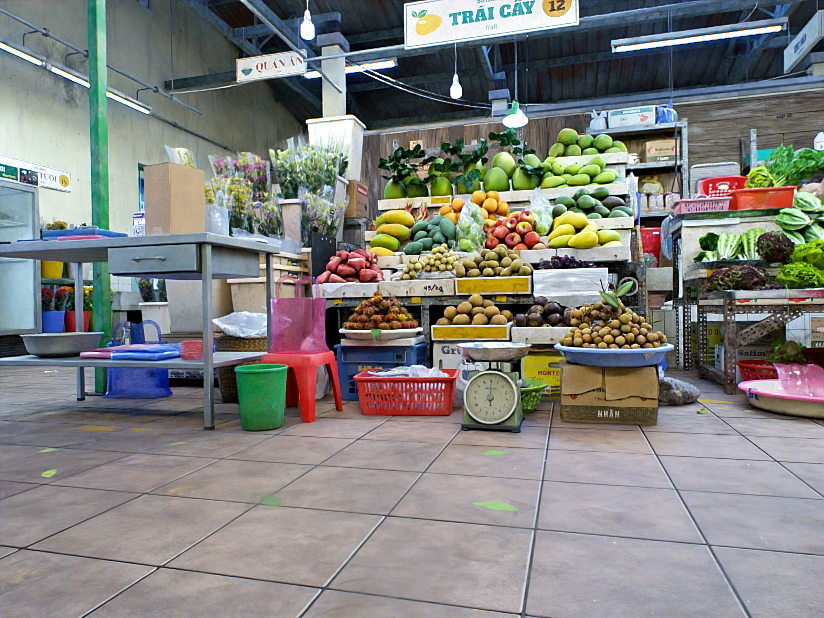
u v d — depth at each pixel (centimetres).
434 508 116.9
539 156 548.8
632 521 108.3
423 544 99.5
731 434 177.7
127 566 92.7
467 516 112.2
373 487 130.7
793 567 88.8
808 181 487.3
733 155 502.8
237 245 208.4
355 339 246.1
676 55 871.2
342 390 254.1
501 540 100.7
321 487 131.8
